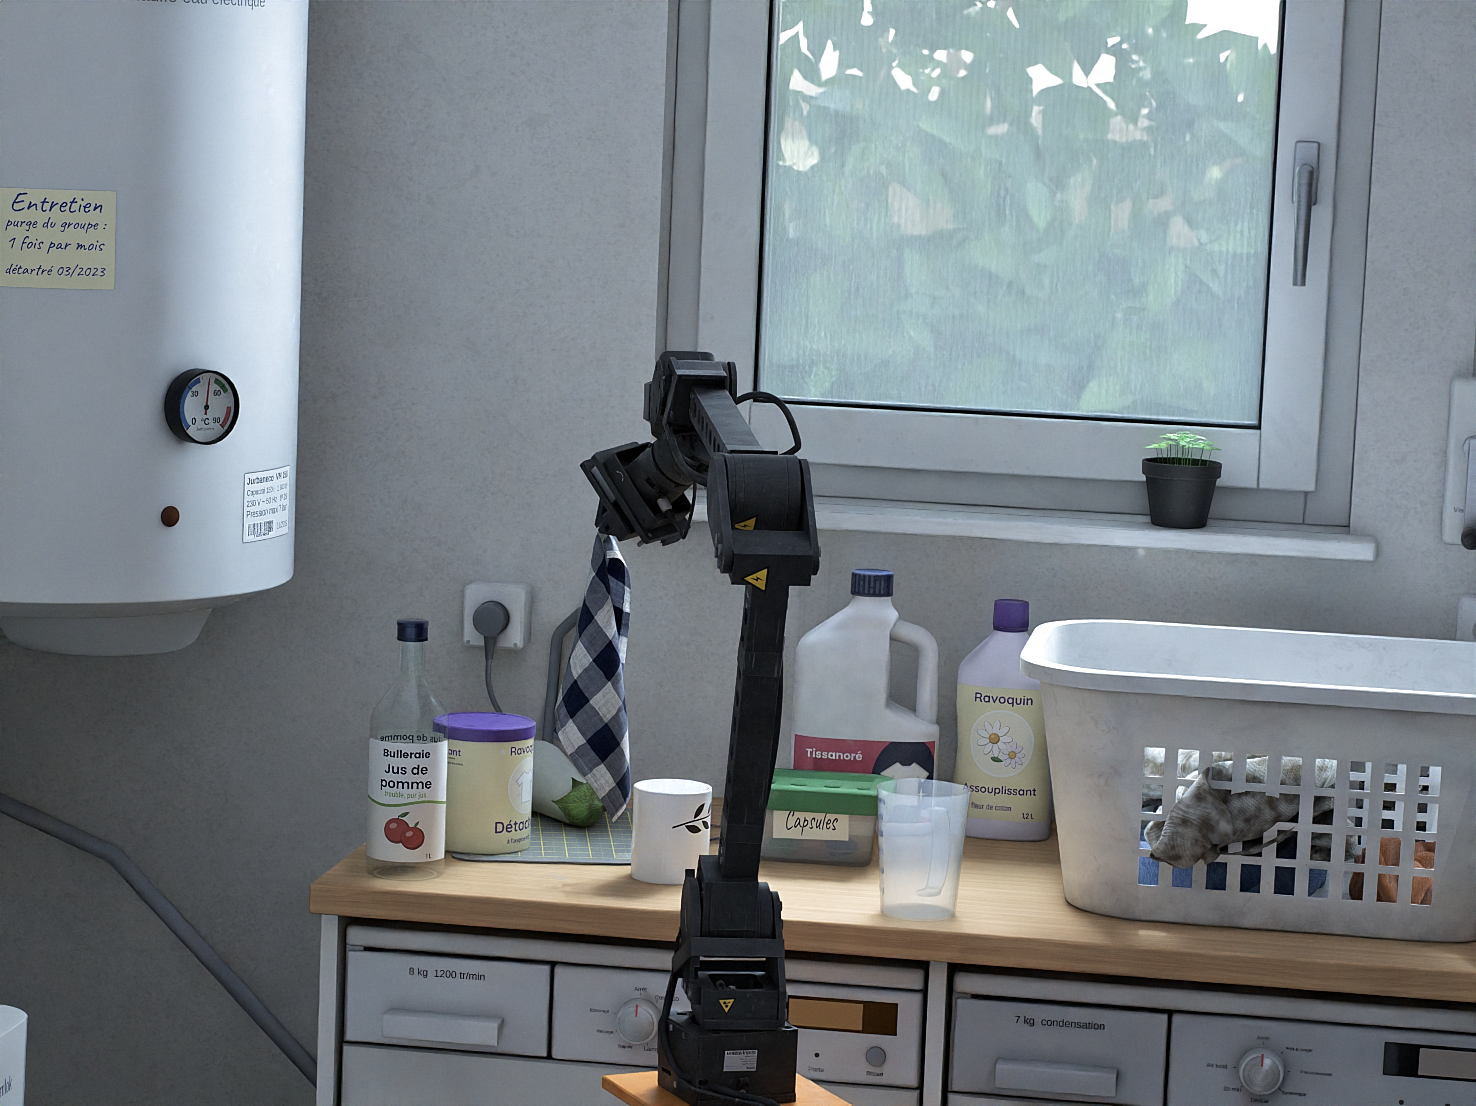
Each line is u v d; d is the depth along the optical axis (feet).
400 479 14.467
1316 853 12.429
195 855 14.777
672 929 12.436
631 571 14.367
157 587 12.881
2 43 12.498
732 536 10.573
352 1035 12.779
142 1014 14.889
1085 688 12.322
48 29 12.500
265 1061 14.831
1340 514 14.135
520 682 14.487
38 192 12.562
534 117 14.220
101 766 14.795
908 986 12.463
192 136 12.748
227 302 12.940
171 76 12.669
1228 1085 12.324
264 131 13.016
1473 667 13.296
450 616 14.500
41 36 12.499
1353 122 13.958
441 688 14.540
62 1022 14.946
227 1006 14.829
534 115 14.219
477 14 14.208
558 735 12.539
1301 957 12.130
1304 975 12.123
